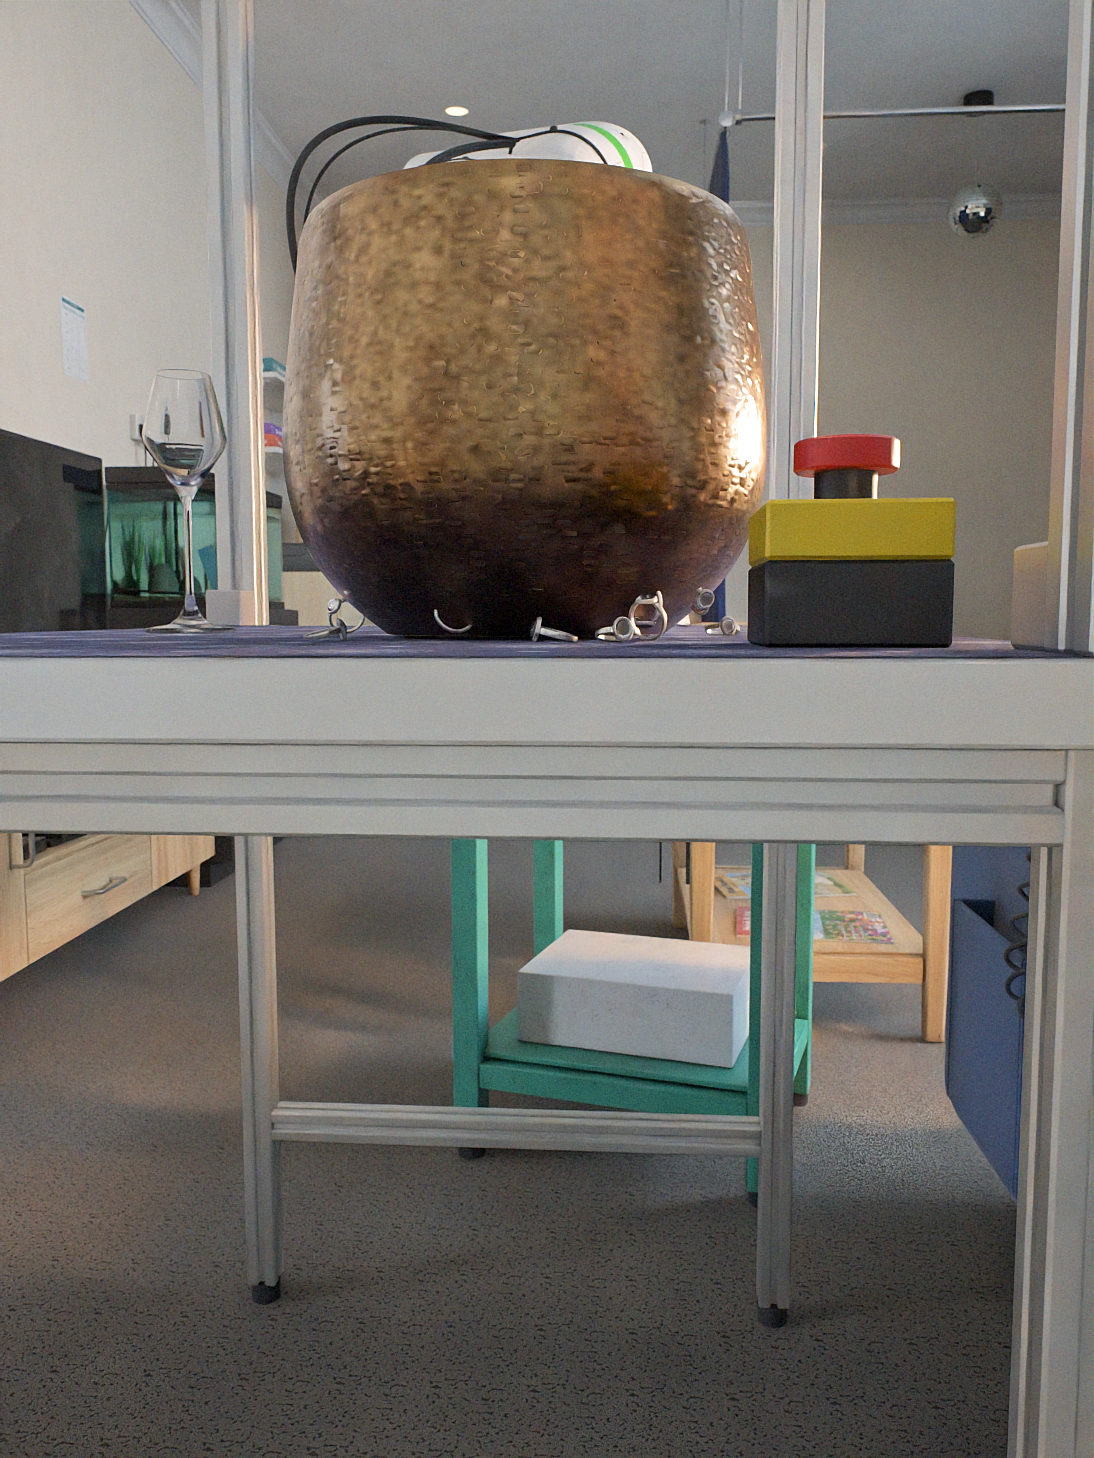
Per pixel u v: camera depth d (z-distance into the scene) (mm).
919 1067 1893
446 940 2632
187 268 4001
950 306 5558
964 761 347
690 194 511
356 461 507
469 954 1544
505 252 481
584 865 3411
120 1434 1050
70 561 2684
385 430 496
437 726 348
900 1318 1220
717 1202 1461
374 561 526
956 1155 1586
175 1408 1084
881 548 417
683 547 526
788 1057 1175
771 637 423
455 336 482
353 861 3472
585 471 488
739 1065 1519
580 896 3038
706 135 4730
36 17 2969
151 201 3694
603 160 1152
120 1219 1423
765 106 4460
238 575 1181
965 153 4920
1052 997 357
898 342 5589
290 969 2420
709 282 515
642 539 510
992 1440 1040
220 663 352
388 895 3053
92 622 2797
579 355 482
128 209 3524
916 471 5643
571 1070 1534
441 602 528
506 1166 1557
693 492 514
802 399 1112
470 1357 1158
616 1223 1411
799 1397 1098
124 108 3492
